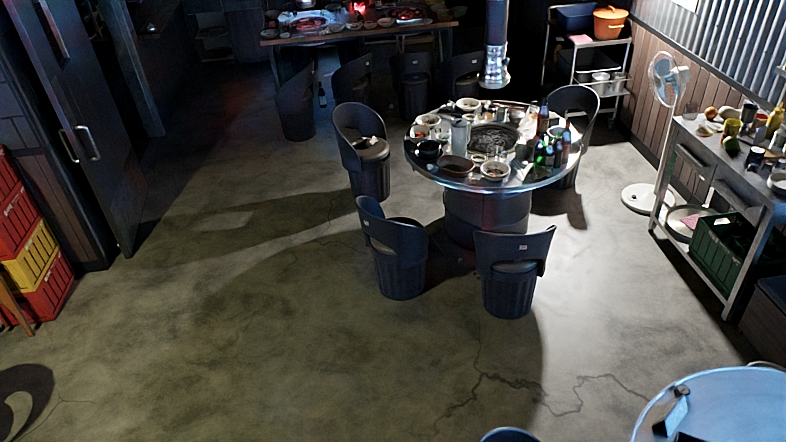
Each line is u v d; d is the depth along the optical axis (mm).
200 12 6171
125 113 5243
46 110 3241
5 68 2892
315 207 4206
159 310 3429
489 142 3446
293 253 3791
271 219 4116
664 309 3204
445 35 7025
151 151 5048
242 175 4631
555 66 4995
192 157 4919
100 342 3248
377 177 4043
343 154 3953
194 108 5725
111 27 4639
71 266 3678
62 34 3351
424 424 2707
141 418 2824
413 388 2874
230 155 4909
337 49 6295
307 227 4014
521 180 3100
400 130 5098
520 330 3141
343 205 4206
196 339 3224
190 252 3862
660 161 4266
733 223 3286
